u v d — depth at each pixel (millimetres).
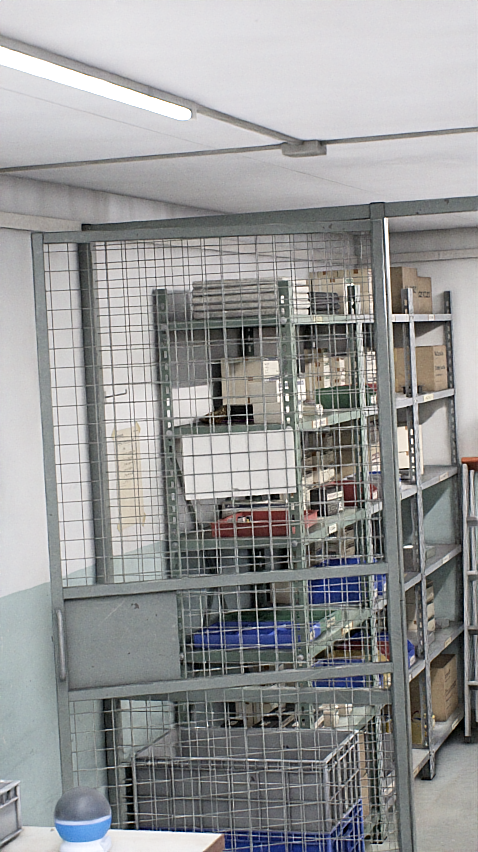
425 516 8079
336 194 5707
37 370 4683
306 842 5004
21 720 4515
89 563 4978
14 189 4584
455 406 7953
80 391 4958
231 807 5069
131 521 5297
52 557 4506
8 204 4546
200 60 2853
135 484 5339
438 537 8067
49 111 3371
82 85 2832
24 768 4523
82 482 4530
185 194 5409
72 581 4859
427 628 7201
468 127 4000
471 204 4624
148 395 5475
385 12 2511
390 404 4670
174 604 4599
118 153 4165
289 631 5659
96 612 4559
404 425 7572
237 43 2708
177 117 3290
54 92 3126
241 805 5059
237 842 5071
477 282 7939
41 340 4480
